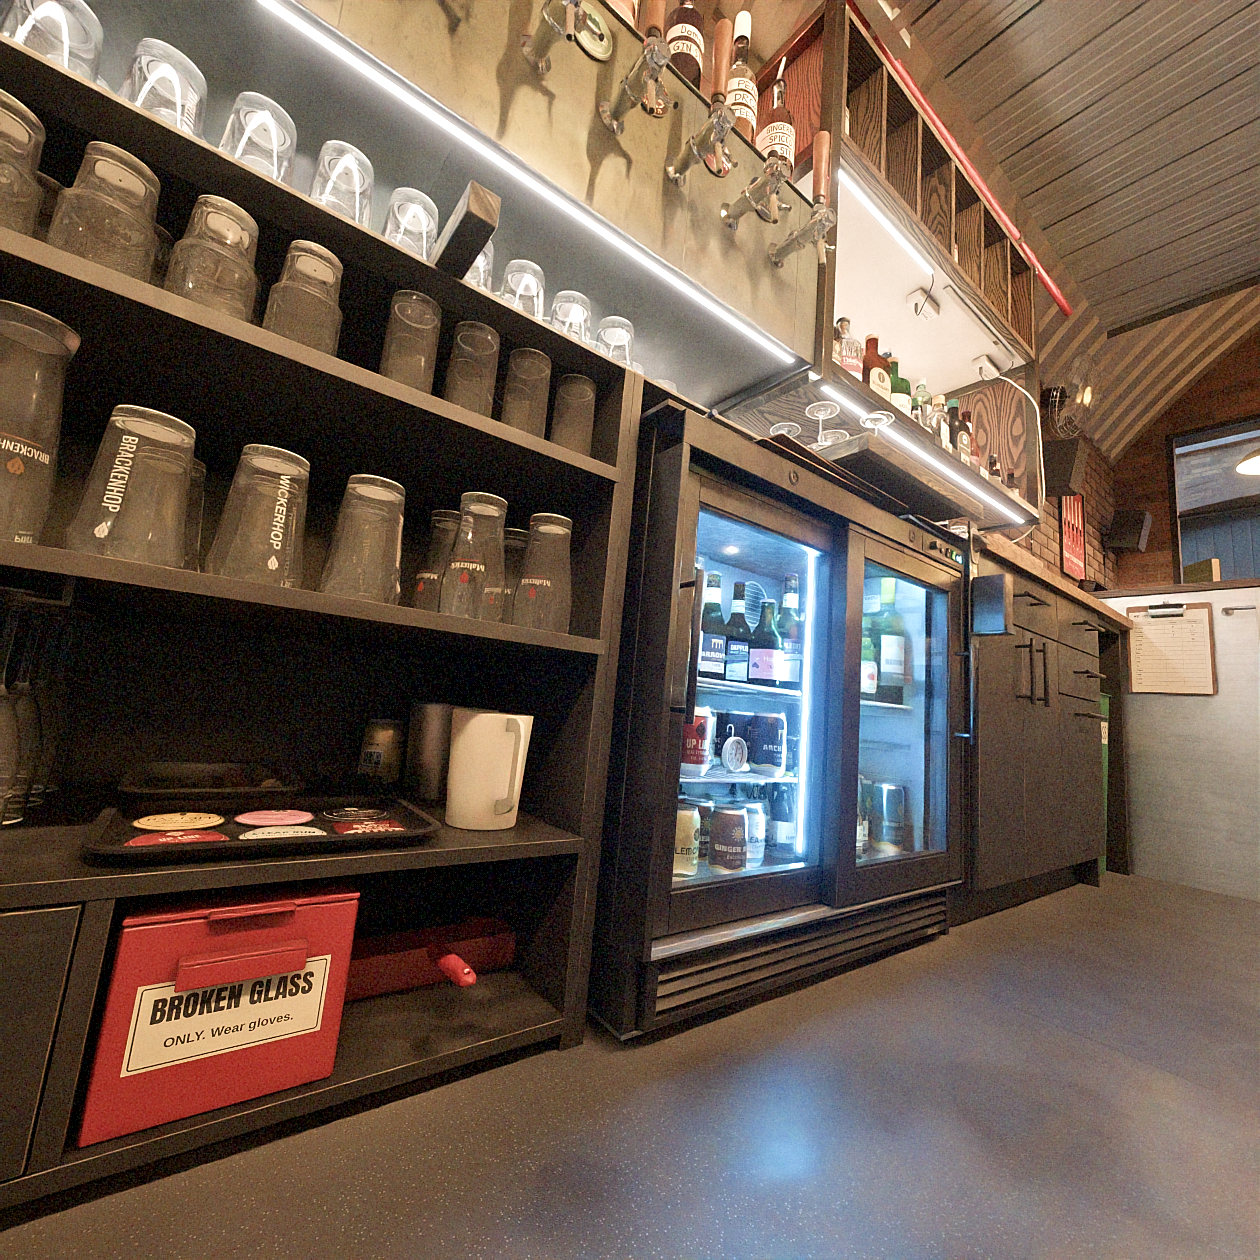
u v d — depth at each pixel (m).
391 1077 0.587
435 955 0.740
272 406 0.681
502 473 0.824
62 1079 0.447
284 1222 0.460
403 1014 0.688
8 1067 0.428
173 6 0.662
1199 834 1.922
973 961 1.119
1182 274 2.149
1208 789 1.922
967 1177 0.571
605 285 1.043
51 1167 0.440
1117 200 1.882
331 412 0.683
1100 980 1.083
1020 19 1.434
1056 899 1.618
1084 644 1.810
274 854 0.559
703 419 0.833
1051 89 1.581
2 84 0.509
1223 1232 0.532
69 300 0.512
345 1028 0.650
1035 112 1.644
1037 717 1.525
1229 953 1.297
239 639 0.936
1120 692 2.101
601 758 0.781
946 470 1.595
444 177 0.852
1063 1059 0.800
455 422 0.680
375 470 0.857
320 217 0.624
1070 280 3.084
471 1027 0.674
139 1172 0.494
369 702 1.049
